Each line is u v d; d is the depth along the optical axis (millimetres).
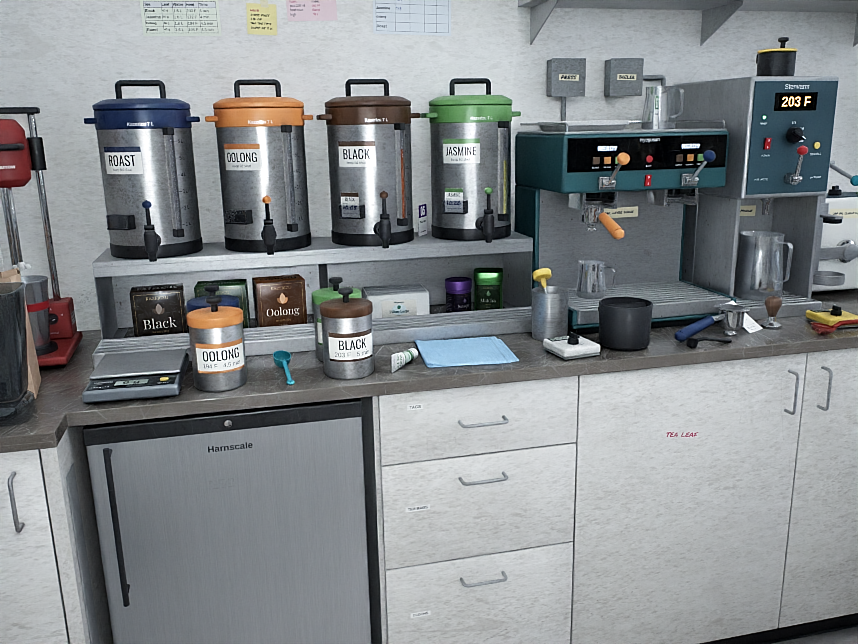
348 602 1728
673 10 2267
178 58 1980
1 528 1418
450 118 1974
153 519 1574
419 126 2169
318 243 2042
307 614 1710
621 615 1937
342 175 1952
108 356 1695
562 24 2198
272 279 2018
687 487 1893
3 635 1466
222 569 1636
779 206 2234
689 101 2200
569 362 1723
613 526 1867
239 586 1655
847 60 2444
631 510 1869
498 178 2020
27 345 1542
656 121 2030
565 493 1812
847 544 2064
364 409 1796
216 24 1981
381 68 2107
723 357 1804
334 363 1629
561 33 2204
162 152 1810
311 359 1782
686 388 1824
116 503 1509
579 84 2206
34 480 1412
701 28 2298
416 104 2153
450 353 1791
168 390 1529
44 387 1623
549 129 2045
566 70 2188
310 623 1718
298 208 1938
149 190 1814
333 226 2028
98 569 1676
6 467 1394
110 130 1784
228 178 1892
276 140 1861
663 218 2199
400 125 1911
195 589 1632
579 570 1874
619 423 1802
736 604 2020
